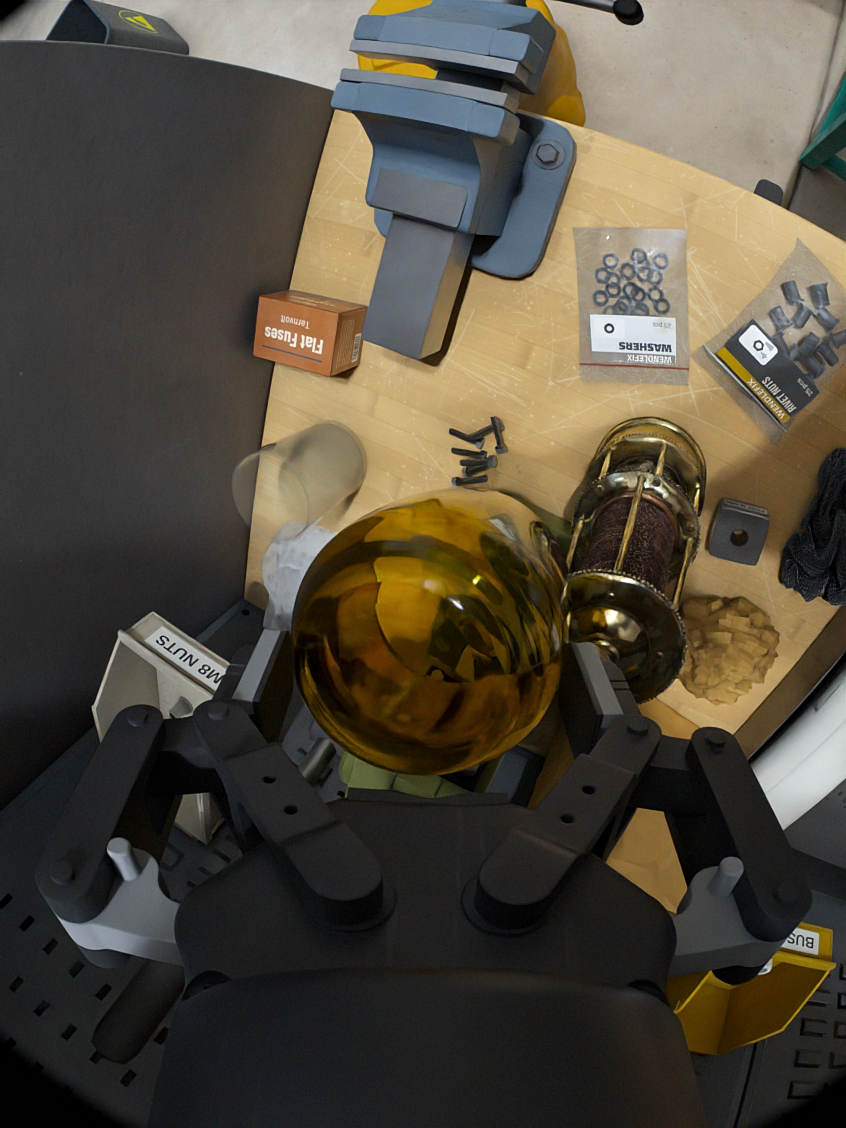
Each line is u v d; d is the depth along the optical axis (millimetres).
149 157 274
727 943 80
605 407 427
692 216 344
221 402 474
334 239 447
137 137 256
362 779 298
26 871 326
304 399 521
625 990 53
